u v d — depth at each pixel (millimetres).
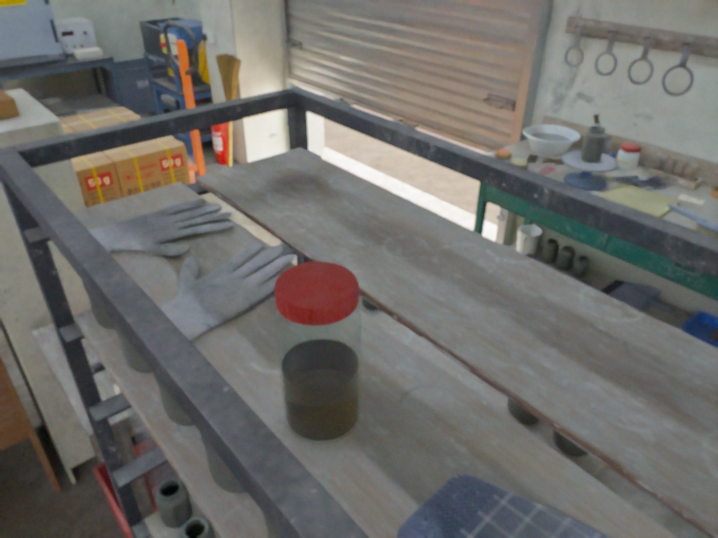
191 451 734
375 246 798
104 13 5528
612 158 2387
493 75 2976
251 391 561
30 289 1686
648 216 647
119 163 2809
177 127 951
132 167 2861
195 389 415
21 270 1646
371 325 649
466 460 492
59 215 645
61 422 1948
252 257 772
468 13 2967
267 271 728
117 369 862
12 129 1482
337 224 852
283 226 847
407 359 601
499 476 478
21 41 4639
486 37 2924
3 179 815
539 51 2754
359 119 950
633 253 2224
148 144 2987
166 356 445
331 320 432
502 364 595
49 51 4797
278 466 359
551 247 2949
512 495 459
